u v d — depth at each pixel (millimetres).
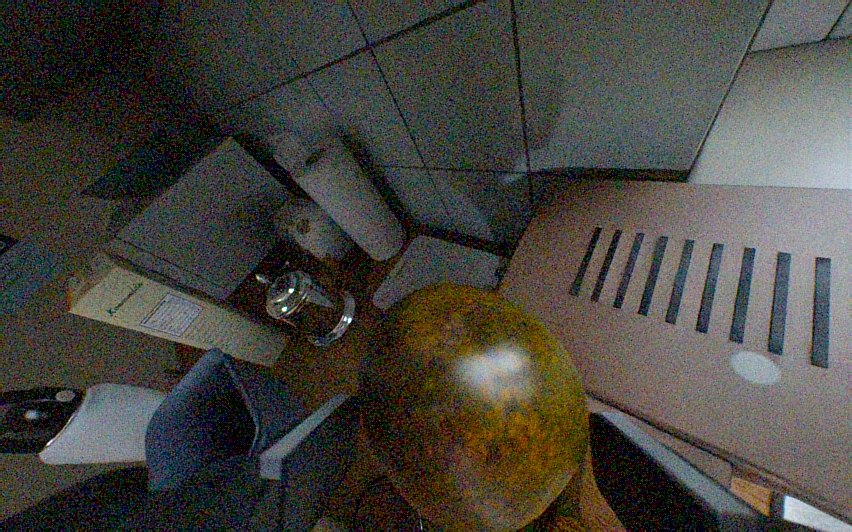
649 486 52
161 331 356
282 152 597
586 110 196
